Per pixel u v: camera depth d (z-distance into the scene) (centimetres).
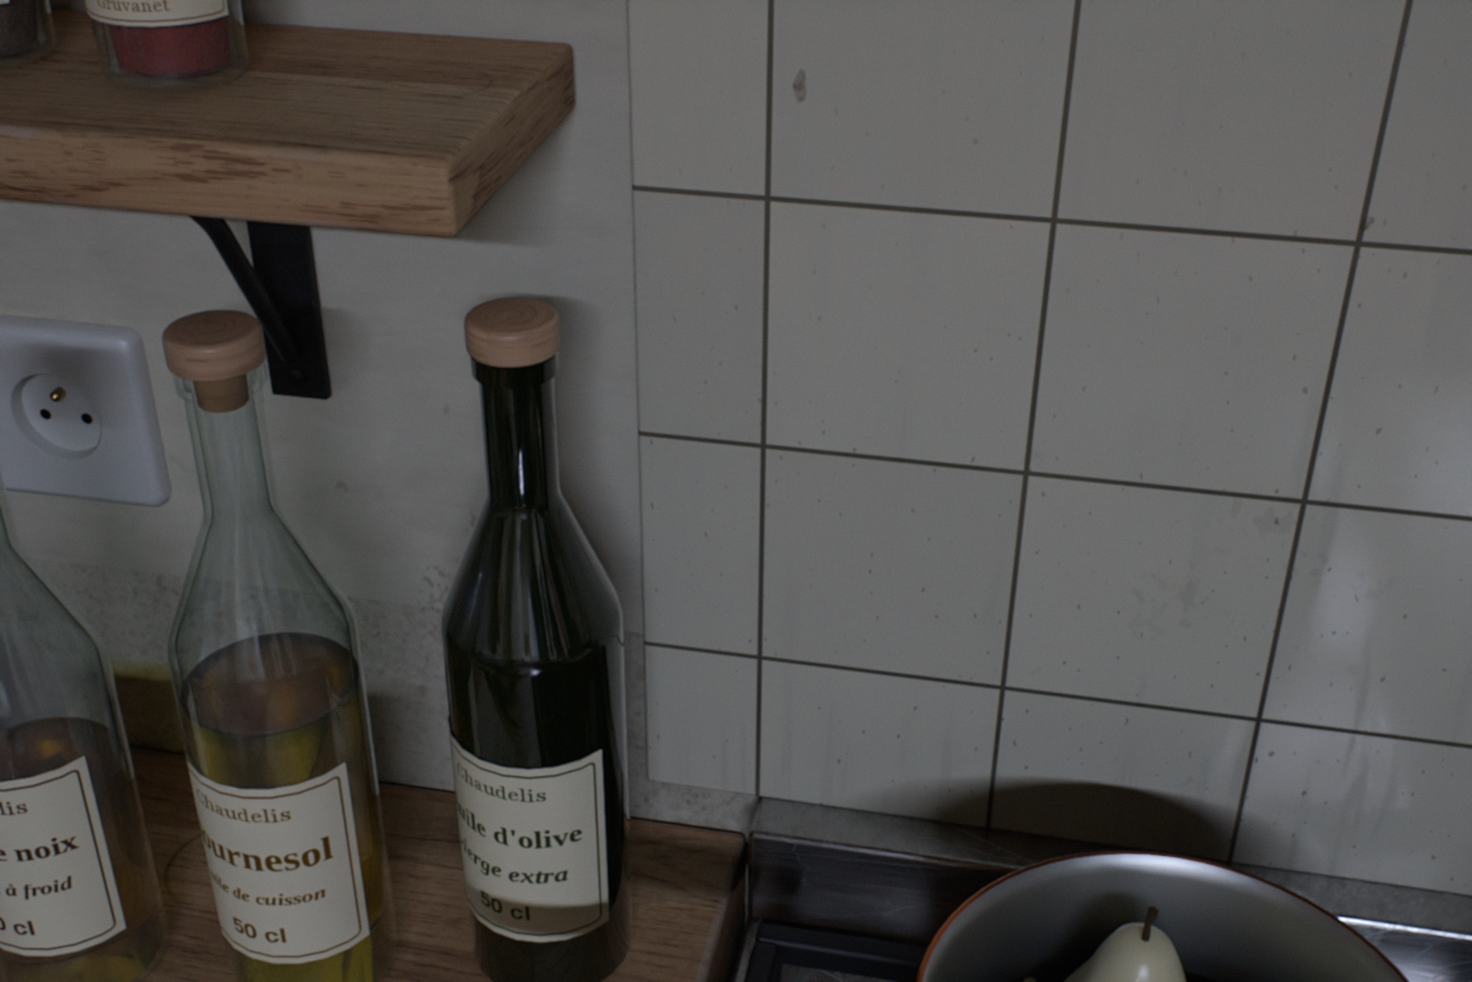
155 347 68.4
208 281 66.3
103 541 74.1
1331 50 53.0
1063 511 63.1
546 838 61.7
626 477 67.0
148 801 76.3
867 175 58.0
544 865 62.4
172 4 51.0
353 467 69.4
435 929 69.6
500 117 51.5
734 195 59.4
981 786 70.4
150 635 76.4
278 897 61.6
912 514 64.4
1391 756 65.6
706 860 73.2
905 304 60.1
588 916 64.3
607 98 59.2
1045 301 59.0
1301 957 58.0
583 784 61.1
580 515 68.4
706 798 74.7
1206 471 61.1
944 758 70.0
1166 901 59.8
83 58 55.9
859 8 55.2
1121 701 66.8
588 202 61.4
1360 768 66.2
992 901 57.8
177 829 74.7
